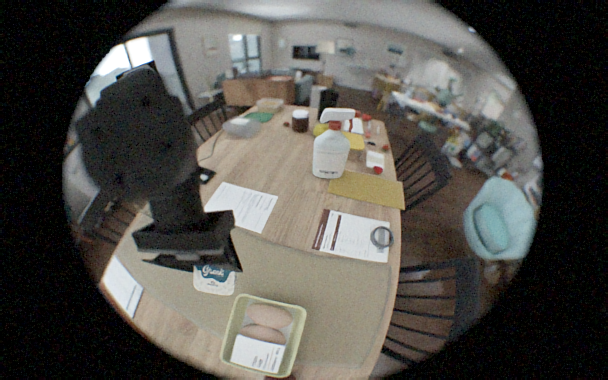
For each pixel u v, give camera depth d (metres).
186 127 0.055
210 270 0.159
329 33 3.084
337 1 1.336
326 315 0.243
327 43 1.845
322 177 0.524
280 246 0.361
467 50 1.416
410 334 0.491
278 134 0.717
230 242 0.167
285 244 0.371
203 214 0.131
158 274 0.256
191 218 0.113
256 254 0.344
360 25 2.605
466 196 1.366
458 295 0.184
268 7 1.723
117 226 0.903
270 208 0.443
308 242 0.377
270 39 3.509
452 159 1.823
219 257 0.106
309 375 0.118
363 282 0.297
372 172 0.562
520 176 1.284
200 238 0.101
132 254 0.271
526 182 1.108
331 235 0.391
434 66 2.800
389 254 0.348
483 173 1.732
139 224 0.348
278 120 0.821
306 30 3.134
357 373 0.112
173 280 0.258
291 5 1.675
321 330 0.215
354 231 0.399
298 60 4.116
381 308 0.243
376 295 0.270
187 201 0.112
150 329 0.128
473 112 3.200
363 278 0.304
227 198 0.458
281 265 0.328
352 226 0.410
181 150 0.055
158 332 0.132
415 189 1.434
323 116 0.349
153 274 0.251
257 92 2.068
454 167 1.728
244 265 0.321
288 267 0.325
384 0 0.923
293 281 0.302
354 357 0.152
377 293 0.273
